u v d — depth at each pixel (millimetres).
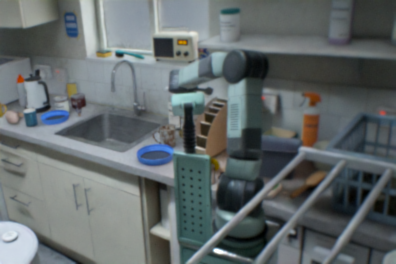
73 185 2521
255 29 2109
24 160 2869
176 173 1301
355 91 1903
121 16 2836
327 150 1510
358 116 1724
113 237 2515
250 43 1955
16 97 3315
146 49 2791
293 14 1968
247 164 1271
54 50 3158
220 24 2017
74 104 2994
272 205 1690
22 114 2970
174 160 1286
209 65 1399
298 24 1969
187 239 1378
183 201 1331
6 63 3252
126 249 2474
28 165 2858
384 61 1796
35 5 2831
